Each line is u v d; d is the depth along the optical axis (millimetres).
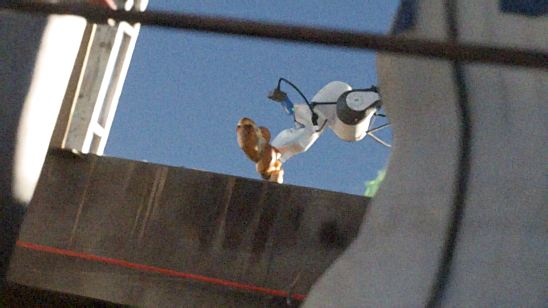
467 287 884
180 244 2475
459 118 928
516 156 894
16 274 2564
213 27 831
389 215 959
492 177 901
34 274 2551
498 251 877
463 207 914
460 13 938
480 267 883
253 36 822
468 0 937
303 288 2366
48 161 2635
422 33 957
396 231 951
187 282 2442
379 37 790
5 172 1506
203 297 2421
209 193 2495
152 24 849
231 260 2430
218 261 2438
